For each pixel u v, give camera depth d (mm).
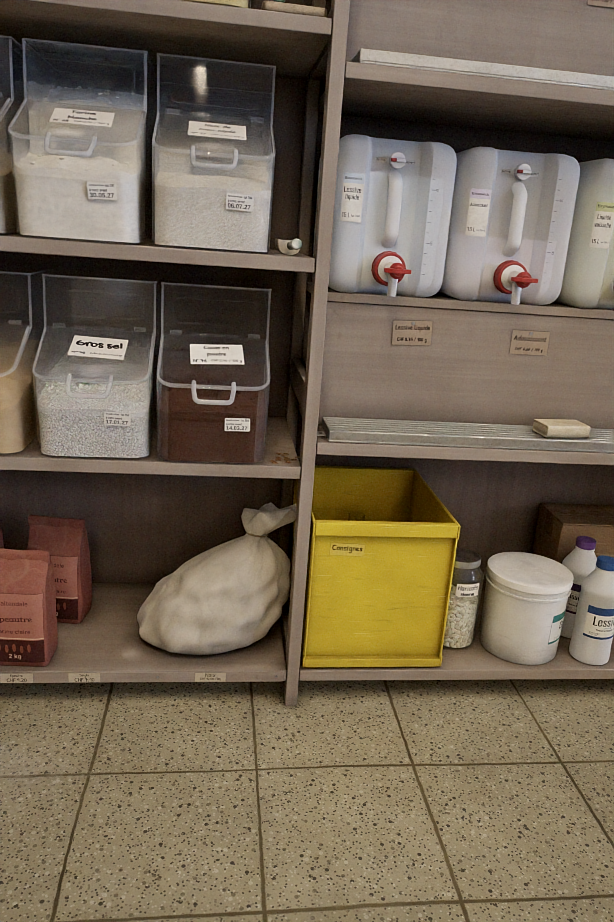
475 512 1915
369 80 1227
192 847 1191
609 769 1446
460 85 1244
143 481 1785
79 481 1767
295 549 1465
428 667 1590
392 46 1330
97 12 1171
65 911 1065
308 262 1300
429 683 1681
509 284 1445
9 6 1175
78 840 1188
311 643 1547
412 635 1571
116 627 1652
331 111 1230
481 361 1524
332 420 1483
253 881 1137
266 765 1385
